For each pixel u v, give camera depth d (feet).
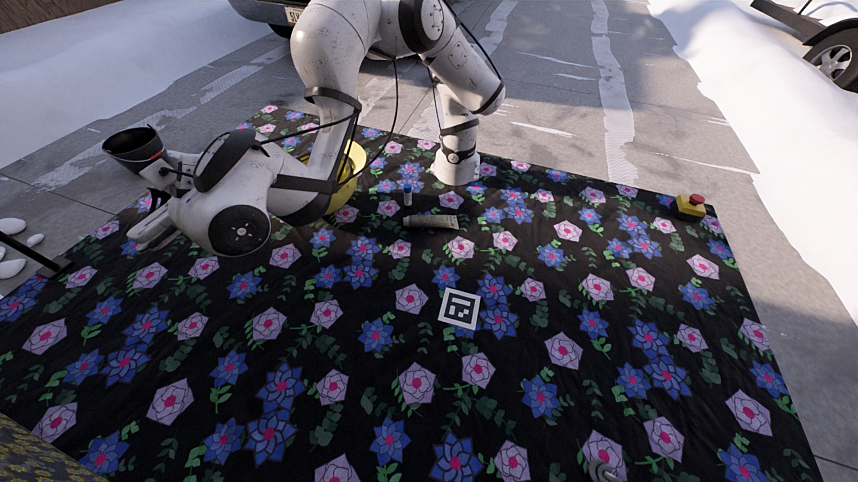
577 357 2.240
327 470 1.775
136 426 1.886
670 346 2.309
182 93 9.600
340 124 1.620
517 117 9.124
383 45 1.824
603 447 1.881
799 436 1.935
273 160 1.339
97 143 7.756
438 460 1.820
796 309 5.151
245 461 1.790
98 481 1.652
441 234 2.982
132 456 1.787
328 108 1.605
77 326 2.287
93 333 2.257
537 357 2.233
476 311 2.459
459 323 2.389
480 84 2.450
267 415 1.948
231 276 2.612
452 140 3.070
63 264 2.598
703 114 9.593
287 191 1.412
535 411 2.003
